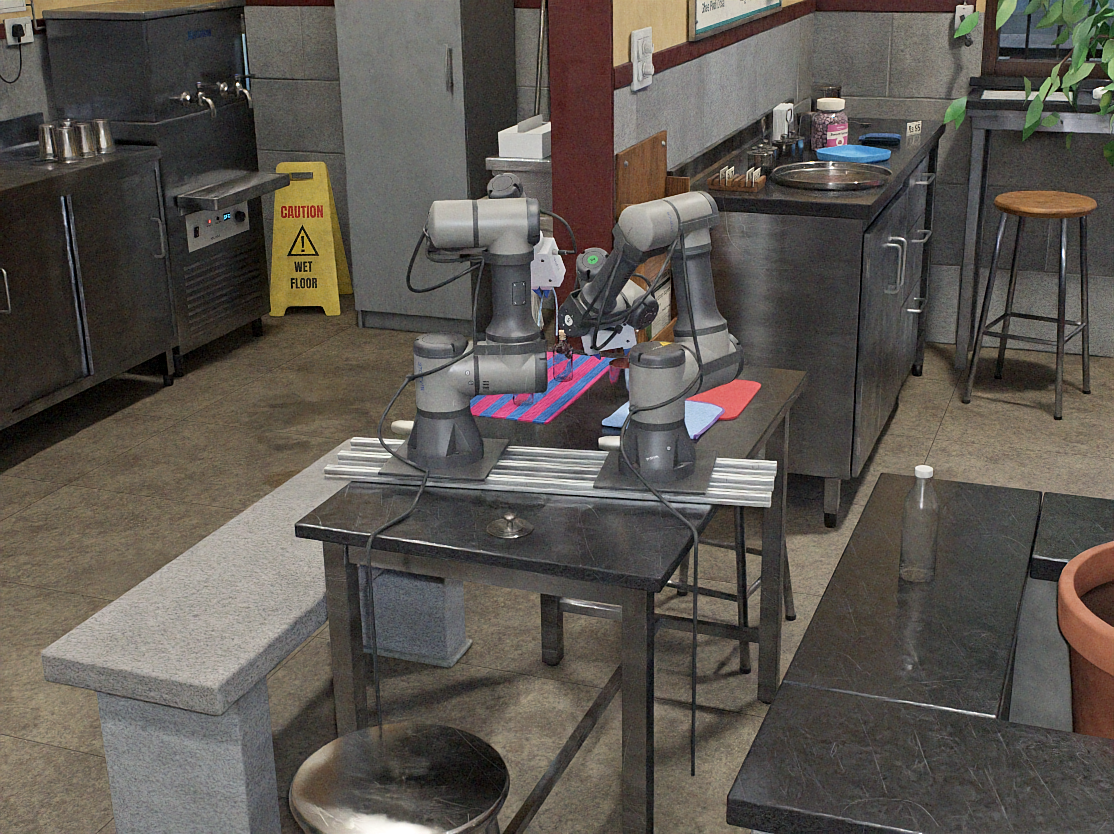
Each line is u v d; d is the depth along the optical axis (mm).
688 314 2411
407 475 2425
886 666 2431
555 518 2307
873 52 5372
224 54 5408
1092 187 5249
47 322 4660
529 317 2410
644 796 2271
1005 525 2950
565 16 3398
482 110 5634
